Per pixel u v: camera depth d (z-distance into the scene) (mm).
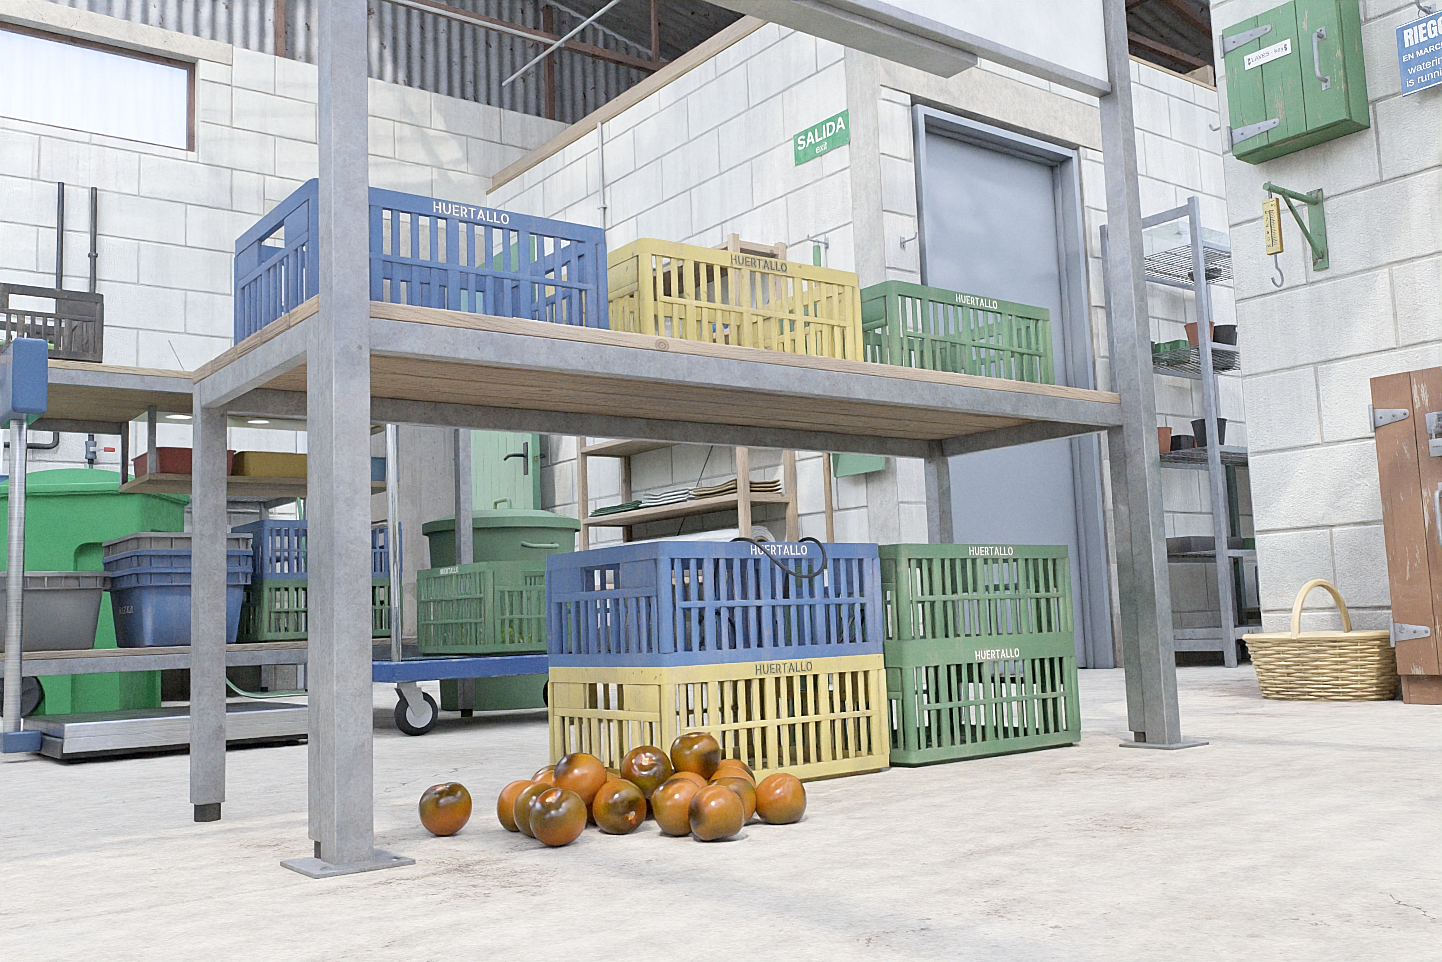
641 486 5557
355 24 1370
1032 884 1072
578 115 7395
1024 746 2066
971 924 941
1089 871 1116
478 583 3094
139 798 1916
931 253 4562
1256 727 2358
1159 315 5359
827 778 1830
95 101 5813
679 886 1119
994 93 4870
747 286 1874
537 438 5923
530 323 1507
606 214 5868
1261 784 1613
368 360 1337
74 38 5749
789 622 2150
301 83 6293
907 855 1223
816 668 1825
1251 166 3358
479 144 6847
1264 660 2999
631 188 5710
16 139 5501
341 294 1327
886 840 1310
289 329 1422
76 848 1459
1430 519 2702
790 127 4853
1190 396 5430
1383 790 1523
